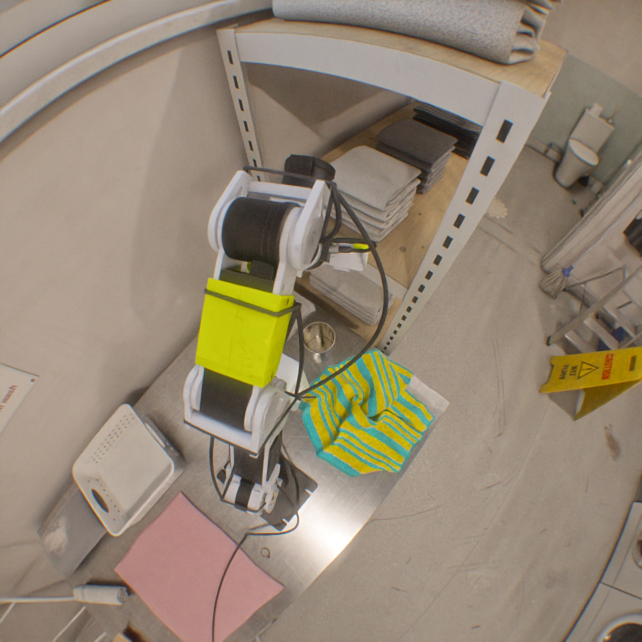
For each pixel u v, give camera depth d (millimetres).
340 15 198
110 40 182
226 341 211
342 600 993
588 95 1572
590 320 1237
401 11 165
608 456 1158
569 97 1739
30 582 460
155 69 232
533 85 148
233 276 207
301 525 470
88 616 590
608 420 1253
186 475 511
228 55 262
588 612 718
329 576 1052
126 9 188
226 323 209
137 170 311
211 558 435
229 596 400
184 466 510
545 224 1937
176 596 391
